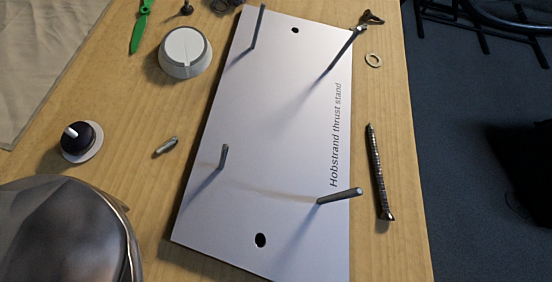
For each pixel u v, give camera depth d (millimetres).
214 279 231
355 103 323
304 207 252
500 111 1109
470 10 1298
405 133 306
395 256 246
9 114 297
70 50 344
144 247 241
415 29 1320
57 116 299
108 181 267
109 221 116
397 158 291
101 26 368
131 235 119
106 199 120
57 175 122
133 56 345
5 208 114
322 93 316
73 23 367
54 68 330
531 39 1306
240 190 258
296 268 229
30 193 117
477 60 1238
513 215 913
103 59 340
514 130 1069
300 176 267
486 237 875
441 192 937
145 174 272
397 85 339
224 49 357
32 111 300
